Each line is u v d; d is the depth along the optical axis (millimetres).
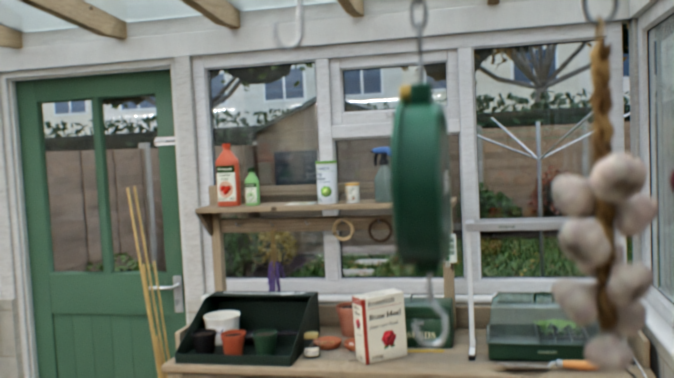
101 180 3105
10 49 3075
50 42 3036
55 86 3121
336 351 2412
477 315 2611
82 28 2698
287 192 2732
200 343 2382
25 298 3199
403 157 689
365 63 2751
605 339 730
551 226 2220
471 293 2333
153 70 2998
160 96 3003
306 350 2342
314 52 2777
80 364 3209
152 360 3119
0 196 3145
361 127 2755
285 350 2433
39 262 3210
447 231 759
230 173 2655
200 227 2936
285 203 2686
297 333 2366
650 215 699
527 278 2664
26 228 3204
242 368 2278
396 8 2672
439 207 683
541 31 2568
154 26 2915
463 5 2612
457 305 2673
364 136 2756
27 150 3180
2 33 2945
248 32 2809
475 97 2660
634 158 674
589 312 712
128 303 3117
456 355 2302
